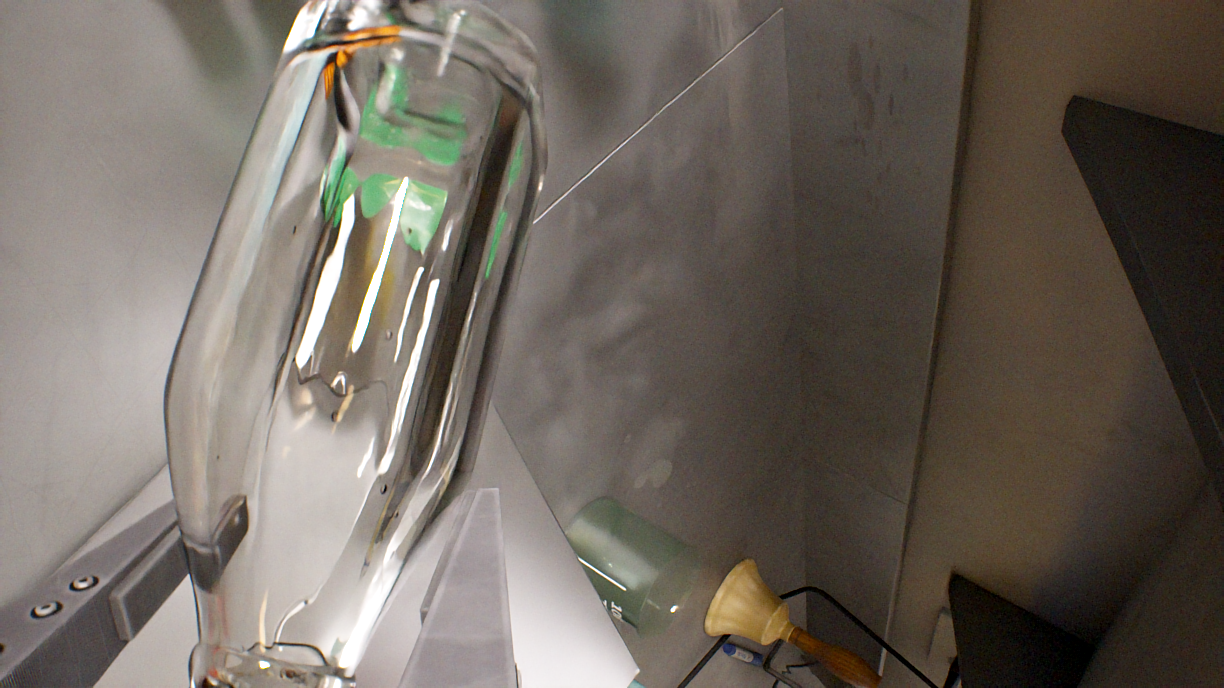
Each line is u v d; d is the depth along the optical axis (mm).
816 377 701
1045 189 479
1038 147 464
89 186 218
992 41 438
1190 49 372
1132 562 650
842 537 865
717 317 550
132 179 227
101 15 203
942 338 623
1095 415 572
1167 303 325
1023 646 774
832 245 580
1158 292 329
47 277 217
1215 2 351
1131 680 449
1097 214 467
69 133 208
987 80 456
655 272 469
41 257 214
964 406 659
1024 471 664
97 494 253
